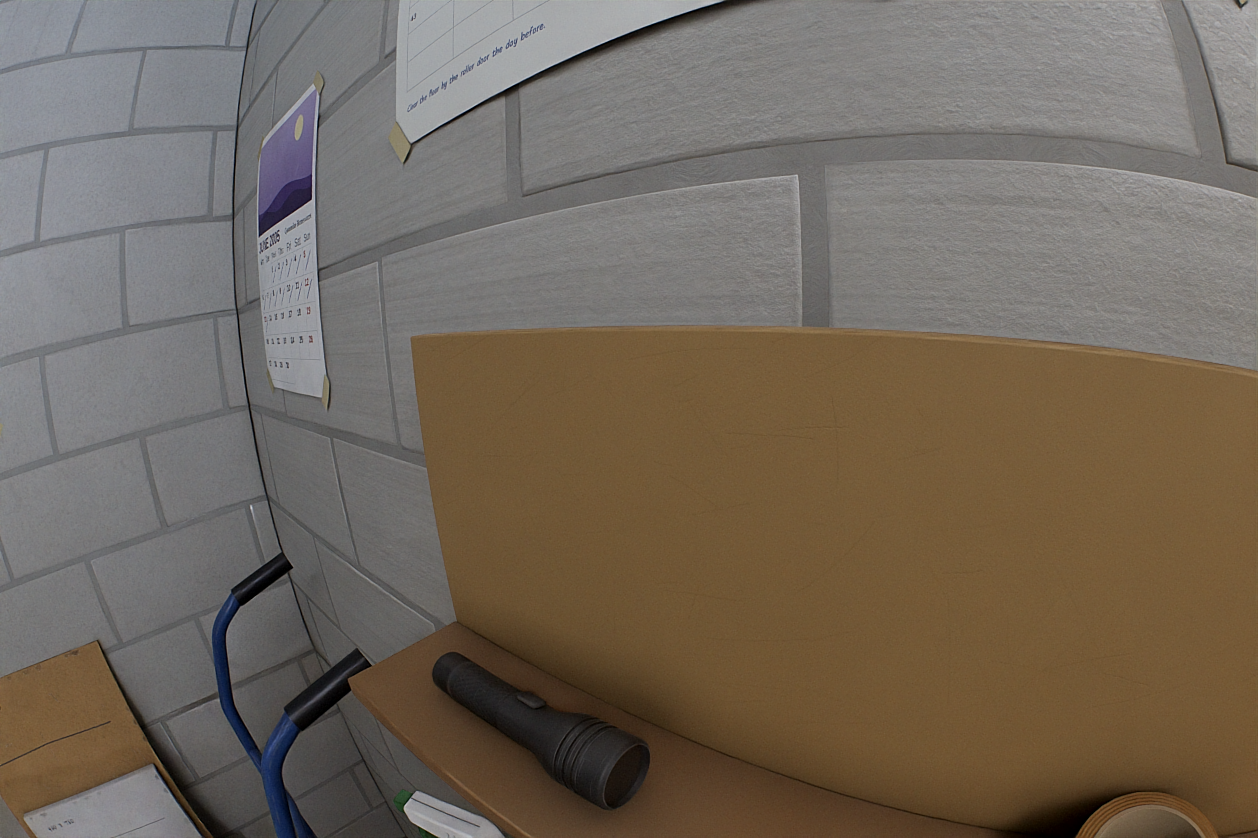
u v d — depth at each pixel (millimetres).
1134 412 125
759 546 227
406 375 447
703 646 260
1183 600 116
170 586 741
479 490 344
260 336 746
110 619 615
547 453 295
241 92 718
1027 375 148
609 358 253
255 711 883
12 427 439
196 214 722
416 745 272
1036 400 148
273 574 655
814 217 220
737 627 244
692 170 249
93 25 359
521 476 314
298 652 992
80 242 520
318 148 496
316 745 1010
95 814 411
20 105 288
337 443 592
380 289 452
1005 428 156
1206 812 91
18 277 412
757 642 239
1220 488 104
